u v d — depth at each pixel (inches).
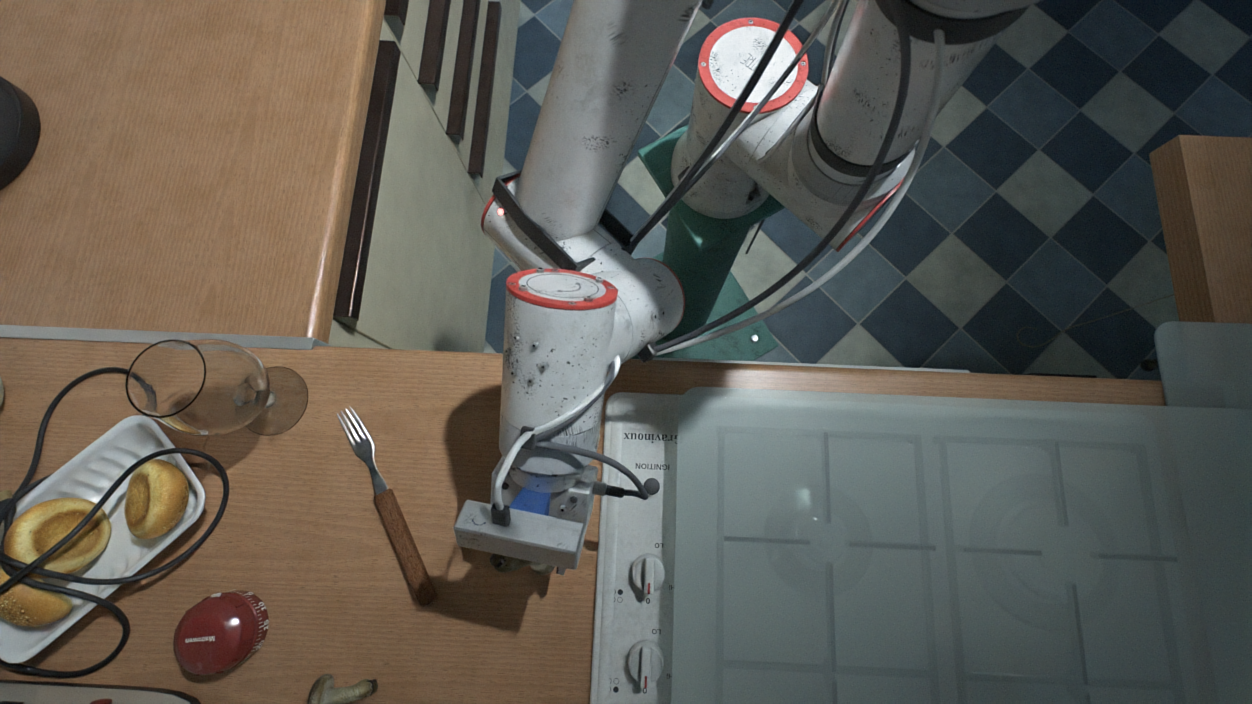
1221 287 24.75
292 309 24.81
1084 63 68.70
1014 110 67.31
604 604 21.67
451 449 23.40
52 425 23.73
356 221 28.64
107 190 26.17
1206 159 26.15
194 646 20.02
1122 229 63.80
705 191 29.26
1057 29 69.82
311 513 22.86
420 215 38.11
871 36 13.99
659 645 21.42
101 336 24.55
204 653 19.98
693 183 21.00
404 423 23.65
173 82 27.45
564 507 17.79
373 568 22.37
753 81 15.02
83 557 21.32
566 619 21.90
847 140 18.28
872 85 15.26
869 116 16.50
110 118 27.02
